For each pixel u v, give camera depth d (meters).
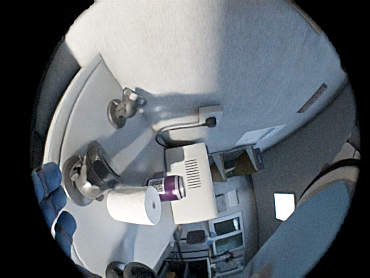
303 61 0.131
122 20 0.058
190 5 0.070
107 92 0.143
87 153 0.059
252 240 1.983
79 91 0.071
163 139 0.535
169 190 0.223
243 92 0.304
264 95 0.321
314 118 0.625
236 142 0.843
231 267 1.868
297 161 1.022
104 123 0.139
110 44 0.090
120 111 0.155
